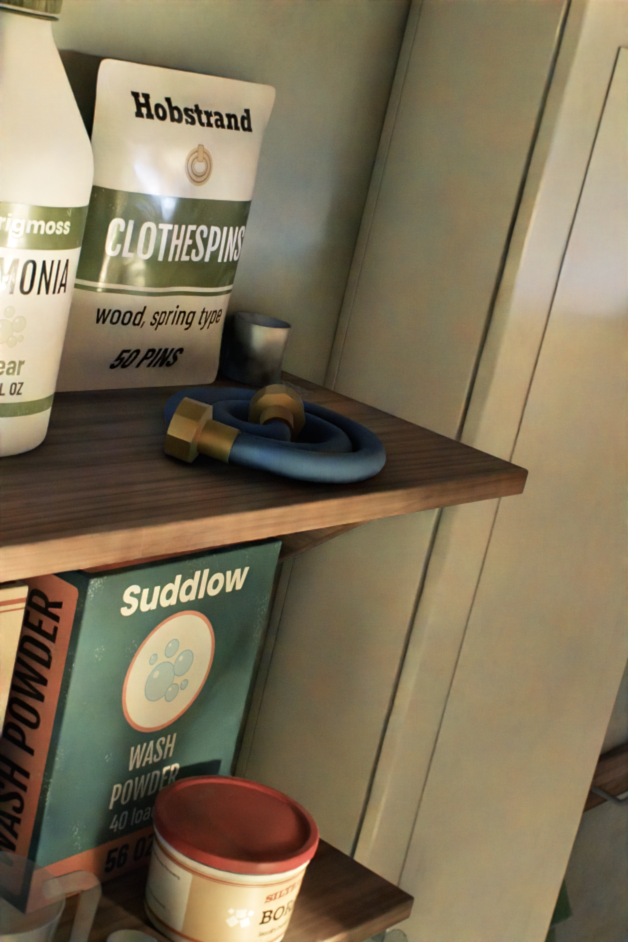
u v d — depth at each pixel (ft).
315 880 3.952
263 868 3.471
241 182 3.581
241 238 3.655
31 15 2.713
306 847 3.568
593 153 4.008
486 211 3.988
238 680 3.898
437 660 4.290
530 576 4.520
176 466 3.105
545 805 5.138
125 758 3.639
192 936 3.533
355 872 4.032
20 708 3.498
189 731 3.805
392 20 4.073
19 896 3.547
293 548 3.998
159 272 3.443
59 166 2.776
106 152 3.294
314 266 4.167
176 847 3.497
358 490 3.216
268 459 3.106
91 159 2.879
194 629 3.682
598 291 4.265
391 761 4.300
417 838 4.533
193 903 3.511
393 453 3.562
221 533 2.887
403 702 4.261
